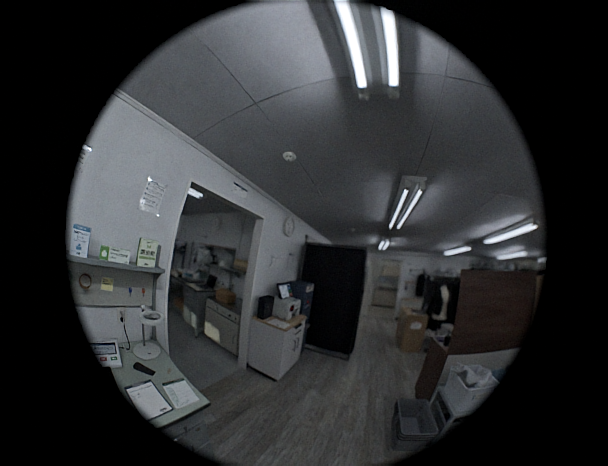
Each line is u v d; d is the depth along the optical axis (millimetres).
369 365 2039
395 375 1684
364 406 1140
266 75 496
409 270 4813
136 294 639
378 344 2829
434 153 758
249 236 2848
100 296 406
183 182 964
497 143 421
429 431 481
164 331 811
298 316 2132
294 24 257
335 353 2441
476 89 258
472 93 288
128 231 621
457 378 648
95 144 308
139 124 532
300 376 1708
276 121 801
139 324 638
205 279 2932
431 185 1100
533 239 1096
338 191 1626
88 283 344
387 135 760
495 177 653
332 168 1233
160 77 364
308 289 2416
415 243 3357
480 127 415
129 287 594
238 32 268
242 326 1771
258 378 1516
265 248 2039
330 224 2993
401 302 4626
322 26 259
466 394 459
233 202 1472
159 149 726
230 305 2135
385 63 336
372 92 481
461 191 1010
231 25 230
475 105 330
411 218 1934
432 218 1754
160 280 838
